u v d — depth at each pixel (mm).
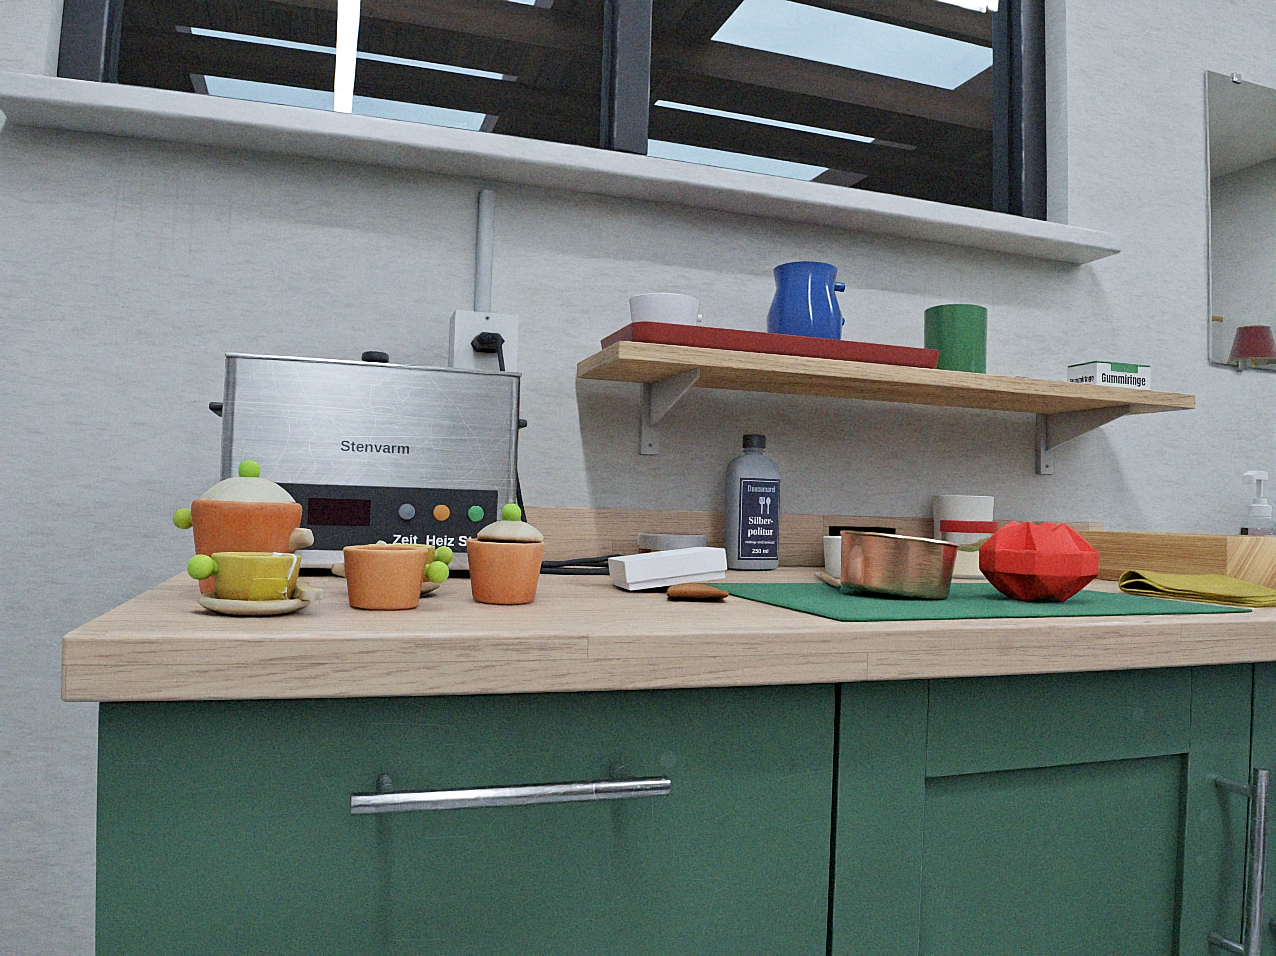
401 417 878
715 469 1251
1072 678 698
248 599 558
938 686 660
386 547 661
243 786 518
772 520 1157
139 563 1033
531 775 569
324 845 531
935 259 1367
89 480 1019
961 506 1245
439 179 1146
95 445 1022
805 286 1141
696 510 1242
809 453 1295
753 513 1146
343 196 1110
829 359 1093
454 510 890
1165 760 736
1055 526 825
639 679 560
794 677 592
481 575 680
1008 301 1406
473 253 1157
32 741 995
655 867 592
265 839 521
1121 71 1490
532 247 1180
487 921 558
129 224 1036
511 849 564
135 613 556
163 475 1043
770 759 618
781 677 589
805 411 1295
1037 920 694
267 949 519
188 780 509
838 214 1256
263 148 1069
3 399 993
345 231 1110
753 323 1273
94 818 1012
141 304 1039
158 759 504
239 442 833
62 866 1000
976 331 1210
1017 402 1275
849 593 837
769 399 1278
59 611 1007
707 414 1249
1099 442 1456
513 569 678
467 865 556
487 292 1139
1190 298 1524
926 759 657
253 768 520
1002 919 684
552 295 1187
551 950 570
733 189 1181
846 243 1321
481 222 1140
